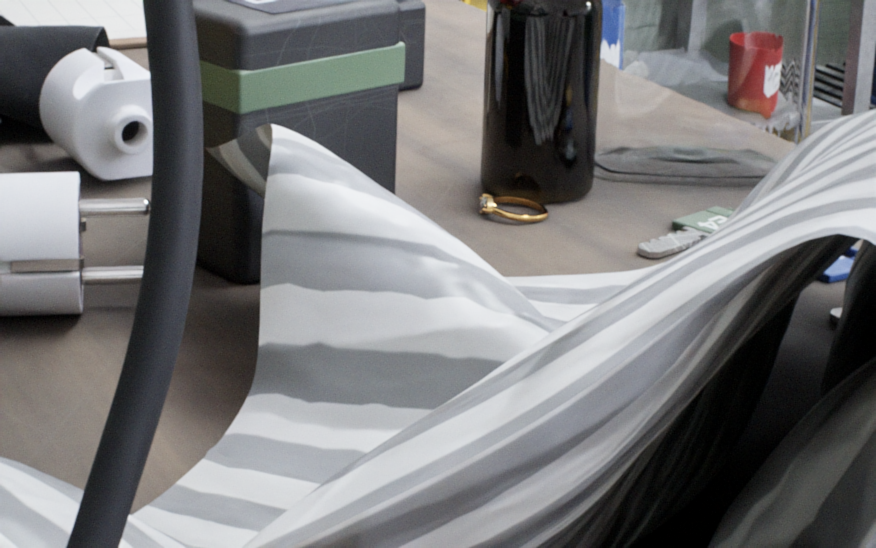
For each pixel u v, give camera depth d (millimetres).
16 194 475
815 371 475
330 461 409
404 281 422
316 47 509
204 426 433
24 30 647
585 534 330
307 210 428
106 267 495
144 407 213
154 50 212
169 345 214
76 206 475
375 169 536
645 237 568
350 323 425
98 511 211
